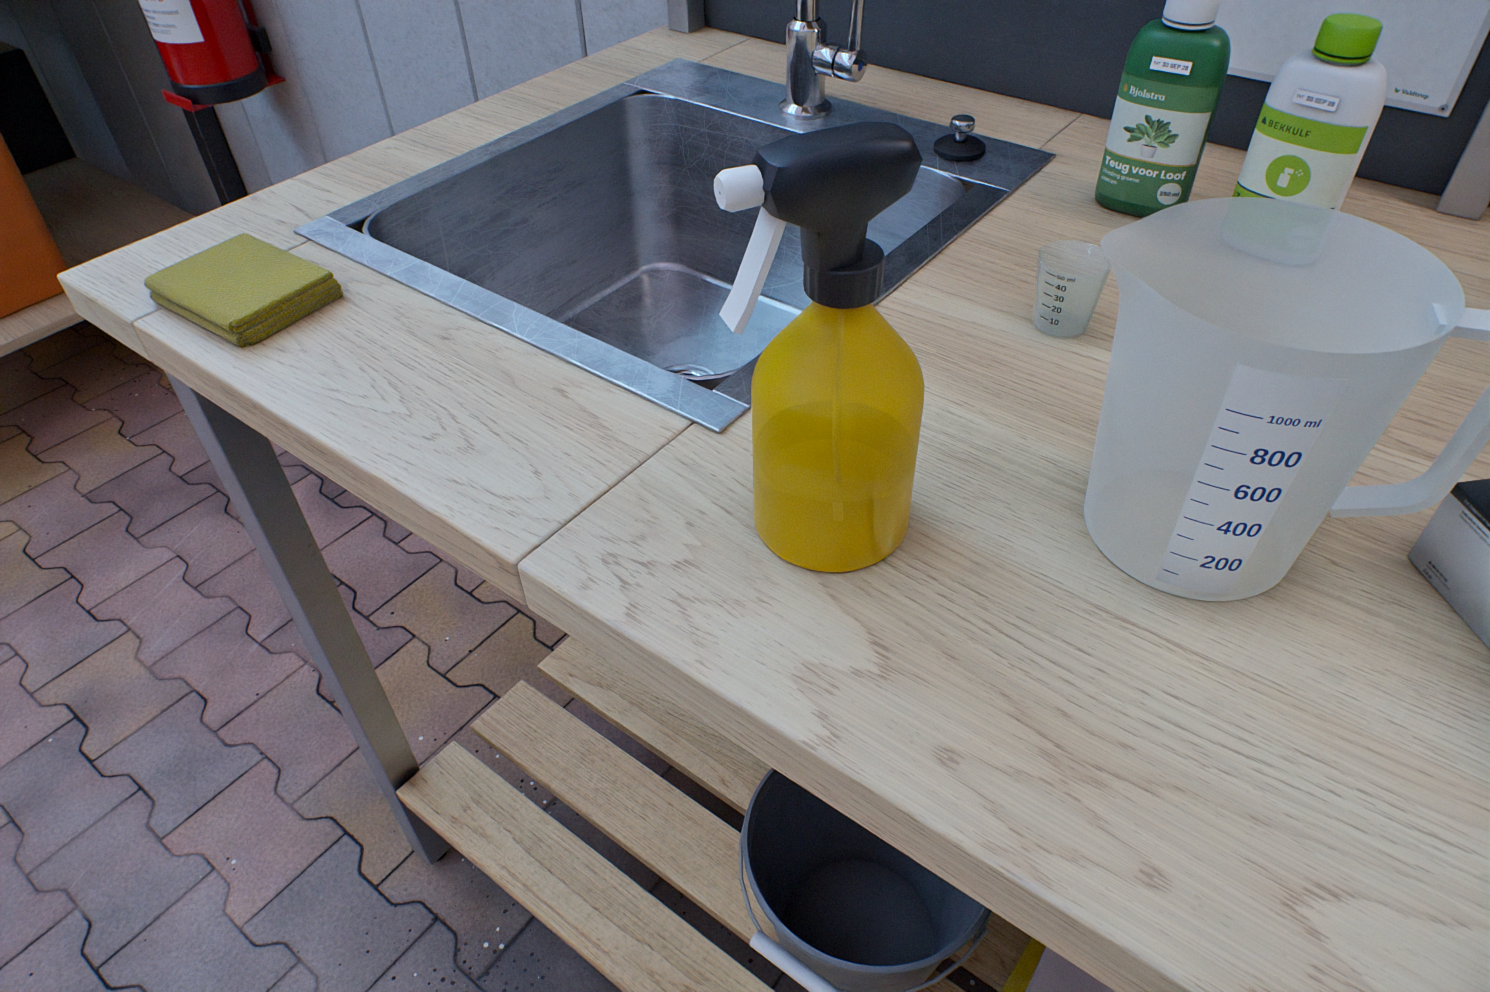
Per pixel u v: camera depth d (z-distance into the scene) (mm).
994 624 451
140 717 1499
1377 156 768
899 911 1043
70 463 1952
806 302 964
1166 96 677
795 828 1017
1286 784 388
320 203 785
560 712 1243
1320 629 446
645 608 462
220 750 1452
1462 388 577
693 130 939
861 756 401
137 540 1786
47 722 1495
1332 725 408
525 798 1155
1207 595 455
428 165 835
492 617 1634
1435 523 456
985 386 587
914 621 454
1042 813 381
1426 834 372
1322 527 494
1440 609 453
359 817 1368
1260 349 357
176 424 2039
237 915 1268
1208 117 681
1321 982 333
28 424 2049
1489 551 428
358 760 1435
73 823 1369
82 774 1427
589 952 1021
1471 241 705
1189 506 421
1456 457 420
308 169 1913
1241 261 457
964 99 922
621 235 1001
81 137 2563
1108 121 877
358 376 607
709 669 435
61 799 1397
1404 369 359
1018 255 703
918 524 501
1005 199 768
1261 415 375
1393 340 420
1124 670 431
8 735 1479
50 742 1468
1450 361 597
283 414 580
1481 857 364
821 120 883
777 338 437
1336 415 370
